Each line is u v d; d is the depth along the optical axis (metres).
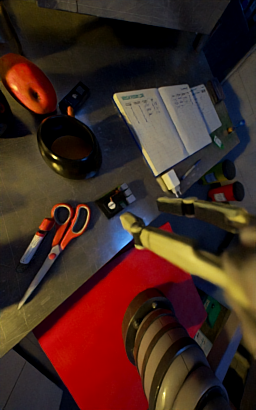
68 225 0.210
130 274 0.363
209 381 0.188
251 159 1.386
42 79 0.165
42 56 0.222
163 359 0.217
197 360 0.216
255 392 0.730
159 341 0.247
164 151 0.323
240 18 0.899
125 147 0.283
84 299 0.302
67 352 0.276
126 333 0.300
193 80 0.441
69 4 0.175
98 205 0.228
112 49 0.293
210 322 1.292
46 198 0.204
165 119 0.336
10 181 0.185
